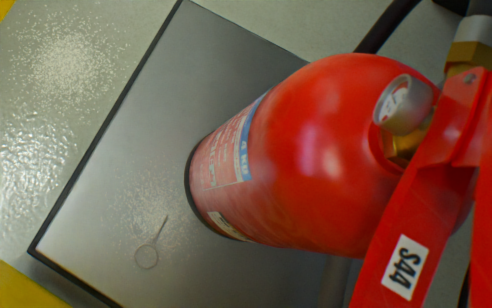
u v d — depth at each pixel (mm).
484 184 174
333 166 274
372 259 213
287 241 353
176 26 685
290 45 740
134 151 624
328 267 492
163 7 761
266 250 584
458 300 618
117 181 611
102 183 610
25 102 706
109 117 654
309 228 289
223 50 673
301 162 284
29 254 598
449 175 218
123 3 763
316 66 315
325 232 281
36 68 725
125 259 580
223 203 441
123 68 726
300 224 295
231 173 389
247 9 761
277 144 299
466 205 274
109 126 635
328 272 492
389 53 737
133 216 596
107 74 722
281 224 326
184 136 631
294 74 326
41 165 675
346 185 270
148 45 739
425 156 215
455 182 217
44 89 713
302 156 284
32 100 707
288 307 562
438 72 727
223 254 582
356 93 287
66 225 592
